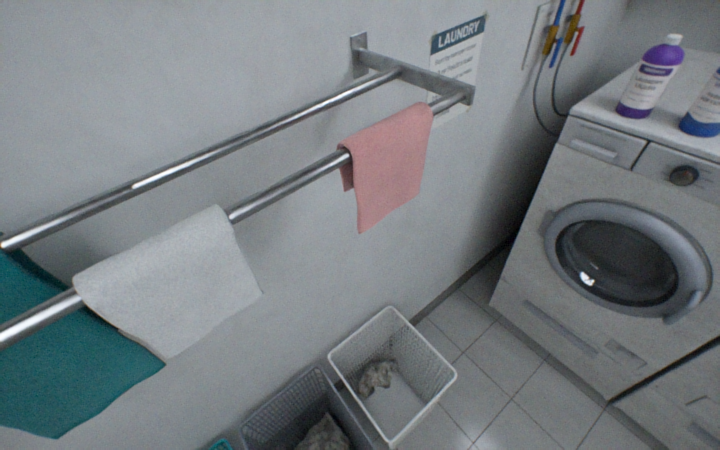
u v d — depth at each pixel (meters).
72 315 0.461
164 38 0.475
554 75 1.254
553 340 1.665
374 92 0.782
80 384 0.539
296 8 0.567
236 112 0.600
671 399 1.289
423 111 0.474
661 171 0.932
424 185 1.166
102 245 0.579
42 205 0.492
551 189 1.249
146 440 0.961
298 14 0.574
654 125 0.932
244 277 0.427
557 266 1.350
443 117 1.010
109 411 0.806
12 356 0.440
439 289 1.927
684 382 1.206
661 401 1.324
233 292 0.431
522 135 1.467
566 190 1.202
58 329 0.461
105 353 0.536
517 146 1.499
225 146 0.476
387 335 1.614
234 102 0.588
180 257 0.341
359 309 1.388
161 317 0.375
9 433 0.666
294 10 0.566
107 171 0.521
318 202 0.868
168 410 0.949
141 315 0.354
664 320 1.058
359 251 1.133
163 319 0.379
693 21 1.292
